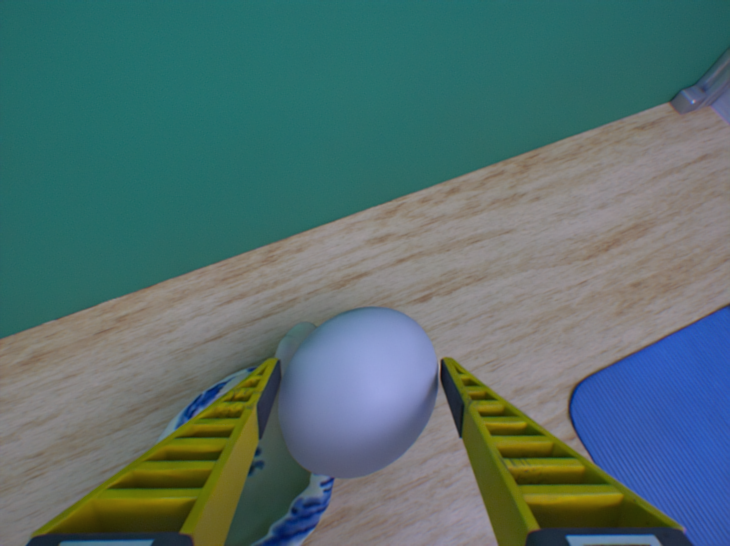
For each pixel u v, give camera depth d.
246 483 0.257
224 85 0.199
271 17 0.181
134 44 0.167
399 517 0.264
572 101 0.345
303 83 0.217
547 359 0.310
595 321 0.325
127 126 0.196
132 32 0.163
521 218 0.359
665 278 0.343
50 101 0.172
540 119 0.348
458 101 0.283
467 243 0.347
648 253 0.352
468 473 0.276
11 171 0.191
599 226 0.360
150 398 0.284
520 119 0.335
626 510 0.098
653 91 0.390
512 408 0.135
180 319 0.308
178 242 0.285
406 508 0.266
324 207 0.324
